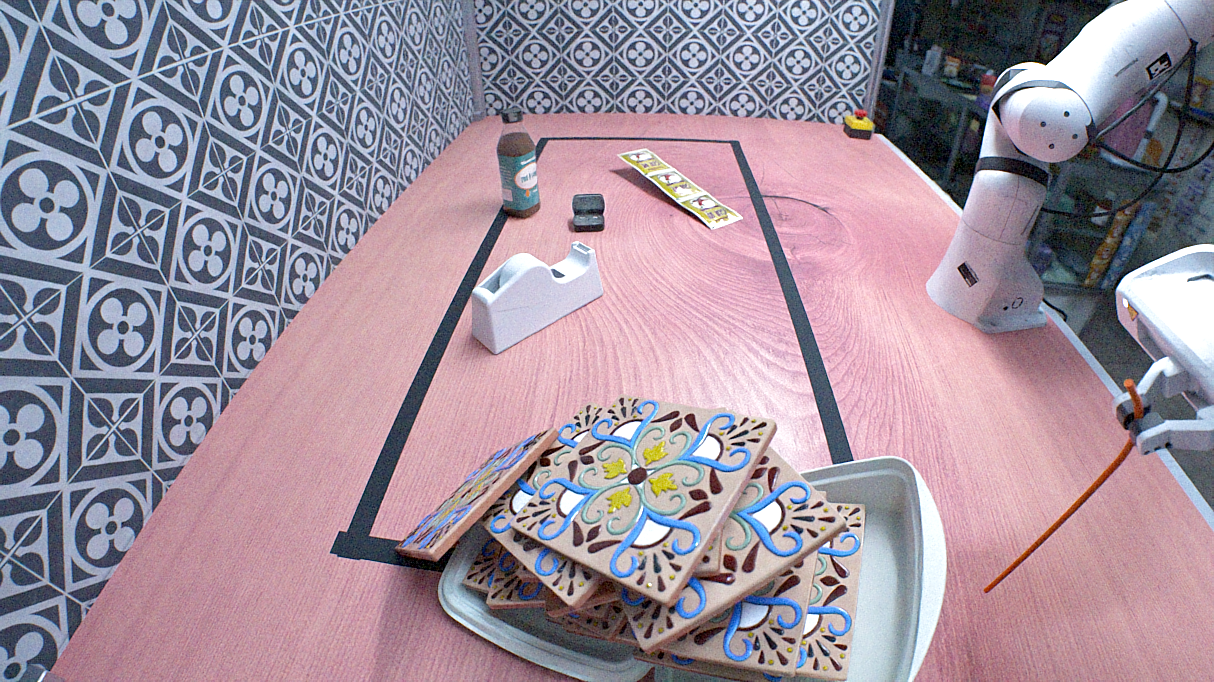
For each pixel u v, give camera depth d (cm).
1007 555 43.5
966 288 71.9
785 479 34.7
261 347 68.5
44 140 33.4
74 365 38.4
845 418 59.3
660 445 38.0
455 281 83.3
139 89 42.9
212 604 40.2
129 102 42.0
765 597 33.3
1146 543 41.9
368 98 93.4
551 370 66.7
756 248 90.2
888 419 58.8
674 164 121.6
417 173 120.0
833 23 133.6
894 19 411.4
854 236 94.3
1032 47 290.5
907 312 75.4
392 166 106.9
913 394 61.9
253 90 61.3
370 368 67.2
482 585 41.0
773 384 64.1
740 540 32.1
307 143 76.0
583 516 35.0
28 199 32.7
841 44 137.3
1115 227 139.9
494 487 39.4
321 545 46.5
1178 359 21.9
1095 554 42.0
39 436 34.5
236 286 62.6
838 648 31.0
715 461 34.4
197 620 38.8
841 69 142.2
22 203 32.2
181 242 52.1
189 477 51.7
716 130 143.5
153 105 45.2
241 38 57.0
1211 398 20.0
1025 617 38.3
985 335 70.8
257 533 46.9
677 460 36.0
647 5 135.7
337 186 86.4
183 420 53.2
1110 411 57.3
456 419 60.2
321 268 83.6
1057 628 36.9
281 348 70.6
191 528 46.5
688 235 93.8
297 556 45.3
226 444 56.0
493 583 39.4
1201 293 22.7
